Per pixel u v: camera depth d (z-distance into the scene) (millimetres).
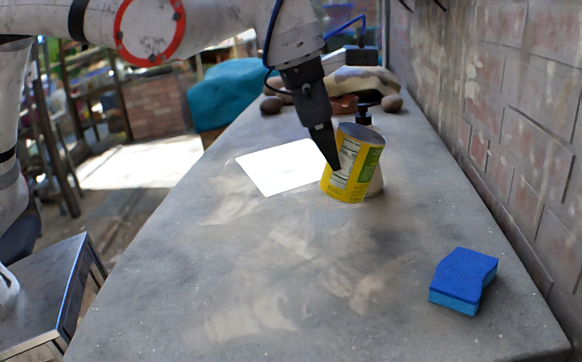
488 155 702
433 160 838
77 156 2879
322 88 398
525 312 448
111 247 1721
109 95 3486
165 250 512
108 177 2560
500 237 585
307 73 393
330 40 3444
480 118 718
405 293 468
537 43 450
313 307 437
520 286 489
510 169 602
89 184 2464
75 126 3001
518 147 557
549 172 471
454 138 927
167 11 216
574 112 394
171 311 408
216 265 490
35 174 1747
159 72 3150
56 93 1572
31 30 161
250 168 774
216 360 357
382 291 469
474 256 494
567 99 404
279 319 417
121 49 219
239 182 717
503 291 479
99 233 1836
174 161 2795
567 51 385
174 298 427
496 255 545
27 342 313
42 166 1786
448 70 922
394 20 1964
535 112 488
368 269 503
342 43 3487
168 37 230
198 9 251
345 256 524
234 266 491
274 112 1162
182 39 238
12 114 292
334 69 415
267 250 527
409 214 630
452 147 953
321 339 397
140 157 2921
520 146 550
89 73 6012
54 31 181
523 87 513
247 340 386
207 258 502
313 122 393
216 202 644
